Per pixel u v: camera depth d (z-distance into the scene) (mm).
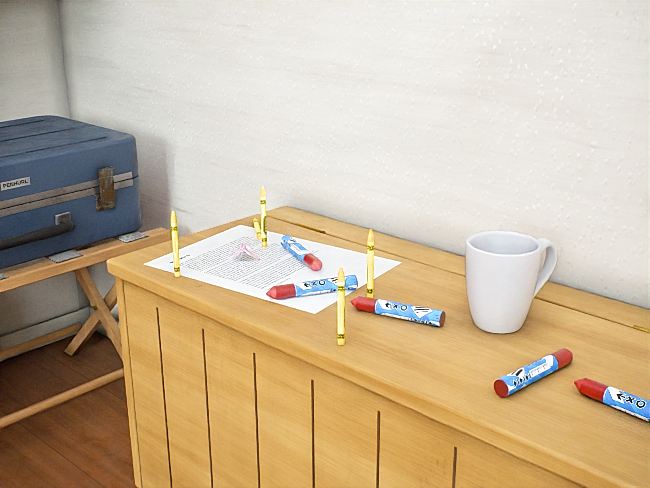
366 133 1293
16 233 1381
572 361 906
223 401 1114
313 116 1363
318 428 990
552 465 750
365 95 1275
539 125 1085
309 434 1004
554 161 1083
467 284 972
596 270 1080
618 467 724
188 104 1582
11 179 1353
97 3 1706
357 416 936
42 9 1788
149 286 1143
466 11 1117
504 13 1079
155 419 1252
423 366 898
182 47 1552
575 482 739
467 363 904
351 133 1315
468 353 925
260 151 1474
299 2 1321
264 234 1242
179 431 1212
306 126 1379
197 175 1618
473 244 986
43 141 1481
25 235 1348
